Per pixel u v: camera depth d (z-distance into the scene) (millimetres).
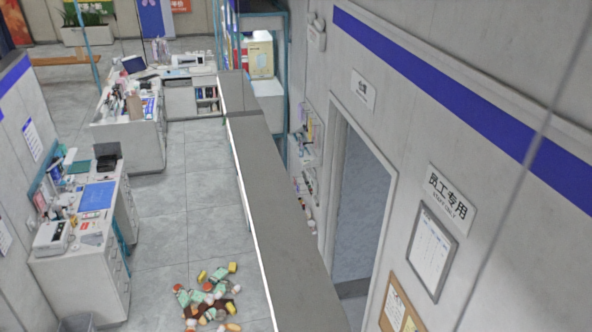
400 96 1547
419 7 1344
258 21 3037
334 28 2172
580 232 852
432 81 1320
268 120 3545
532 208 972
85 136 5879
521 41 943
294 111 3364
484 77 1058
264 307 3425
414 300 1641
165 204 4578
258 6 3309
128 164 4902
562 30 835
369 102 1830
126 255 3902
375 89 1751
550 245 933
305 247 490
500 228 118
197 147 5672
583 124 814
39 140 3085
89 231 2917
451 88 1225
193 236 4144
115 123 4570
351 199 2826
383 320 1971
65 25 9432
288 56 3332
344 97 2151
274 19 3059
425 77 1358
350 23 1942
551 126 890
